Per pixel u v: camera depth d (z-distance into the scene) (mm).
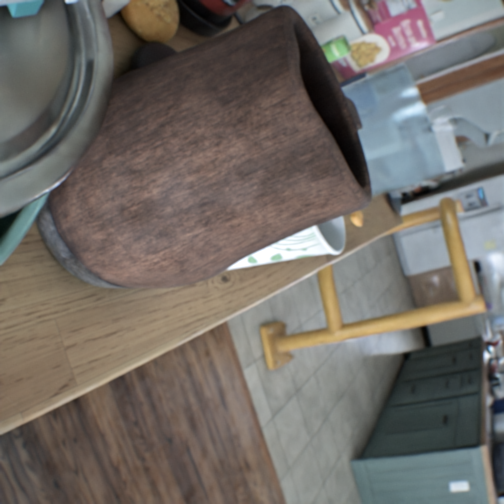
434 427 2771
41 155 135
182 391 1618
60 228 229
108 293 283
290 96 150
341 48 731
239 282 423
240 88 165
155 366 1537
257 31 171
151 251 211
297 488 2108
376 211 1013
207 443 1649
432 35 990
